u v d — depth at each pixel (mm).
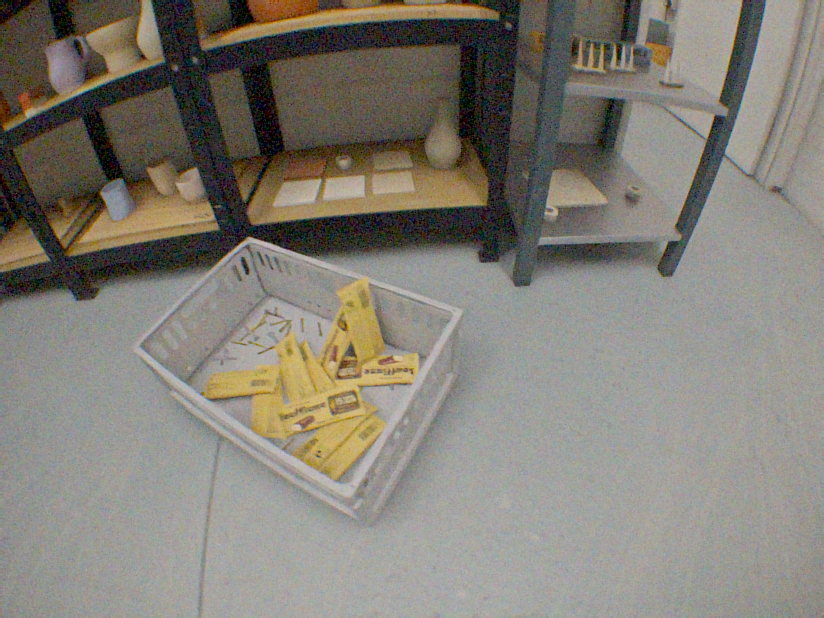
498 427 673
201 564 489
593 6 852
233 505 567
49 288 961
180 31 505
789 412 629
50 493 522
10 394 672
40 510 491
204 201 904
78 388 707
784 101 1092
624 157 1415
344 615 456
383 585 491
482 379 742
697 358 751
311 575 497
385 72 983
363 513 495
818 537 428
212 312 737
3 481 509
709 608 406
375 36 578
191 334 699
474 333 819
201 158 695
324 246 1028
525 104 1080
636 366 747
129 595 426
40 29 625
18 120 581
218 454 630
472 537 542
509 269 953
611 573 481
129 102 901
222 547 515
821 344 746
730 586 422
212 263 998
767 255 1004
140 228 843
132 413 676
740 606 392
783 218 1173
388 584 492
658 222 861
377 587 489
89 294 906
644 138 1580
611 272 943
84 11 648
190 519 541
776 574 410
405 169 983
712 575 444
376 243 1030
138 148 1016
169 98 927
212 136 666
